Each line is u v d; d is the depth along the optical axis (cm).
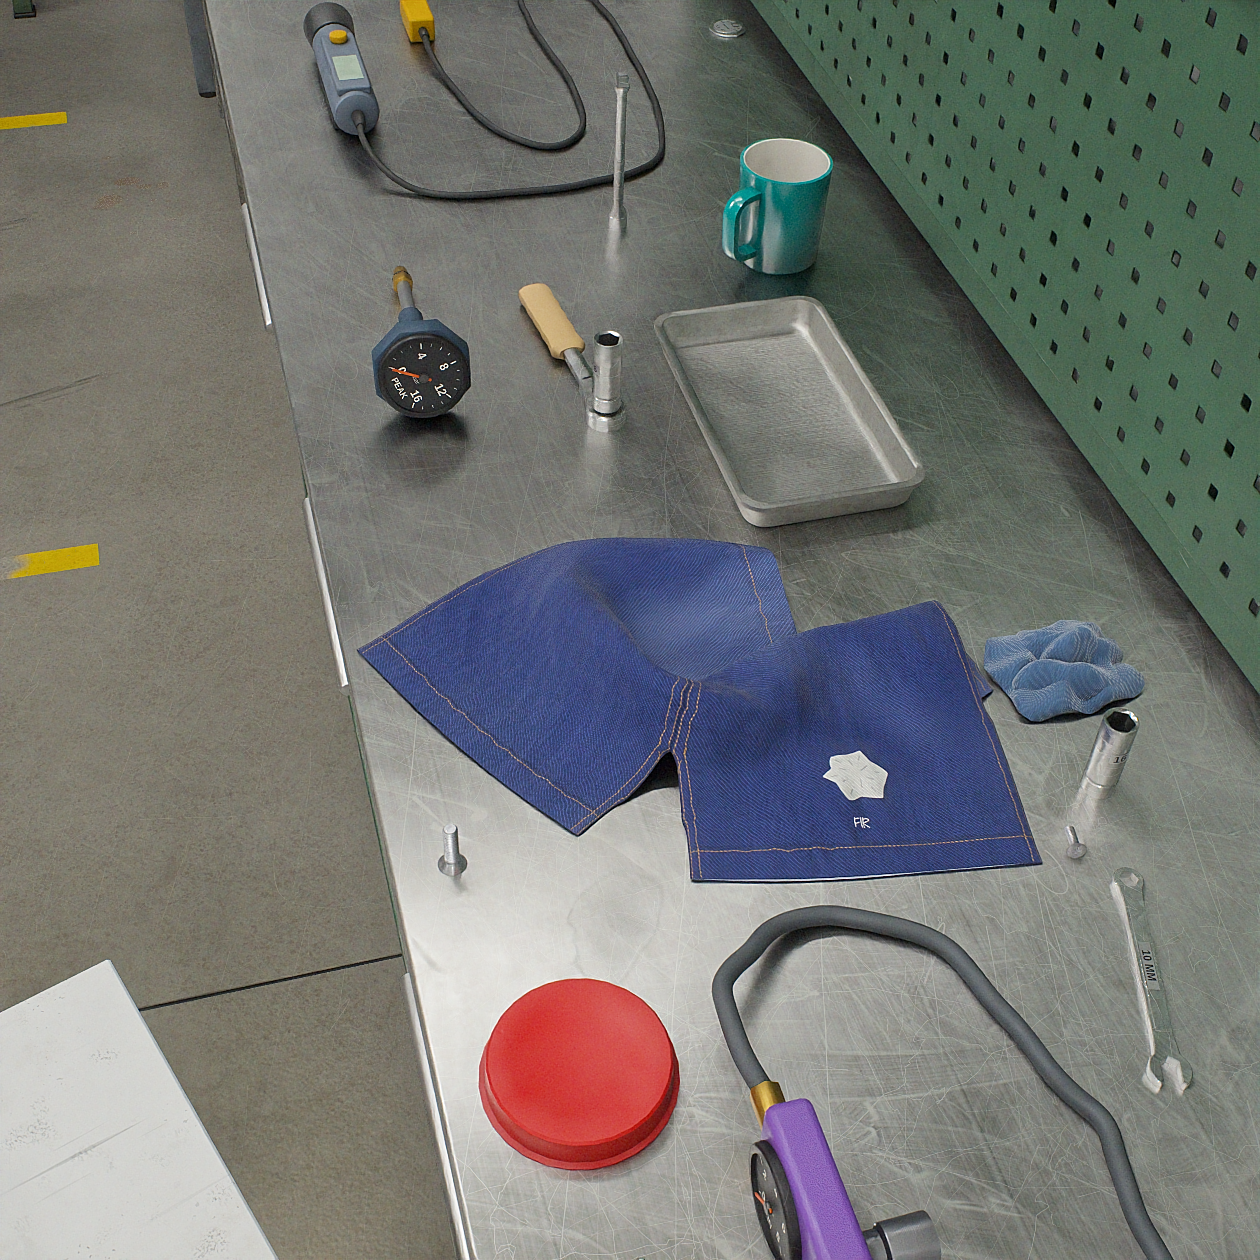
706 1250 84.2
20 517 255.6
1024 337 134.5
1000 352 141.2
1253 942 98.9
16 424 271.7
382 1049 192.4
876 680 111.1
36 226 314.2
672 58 177.8
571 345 137.1
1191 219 109.1
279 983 198.2
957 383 137.8
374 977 199.2
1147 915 100.0
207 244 312.0
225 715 228.2
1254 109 100.8
